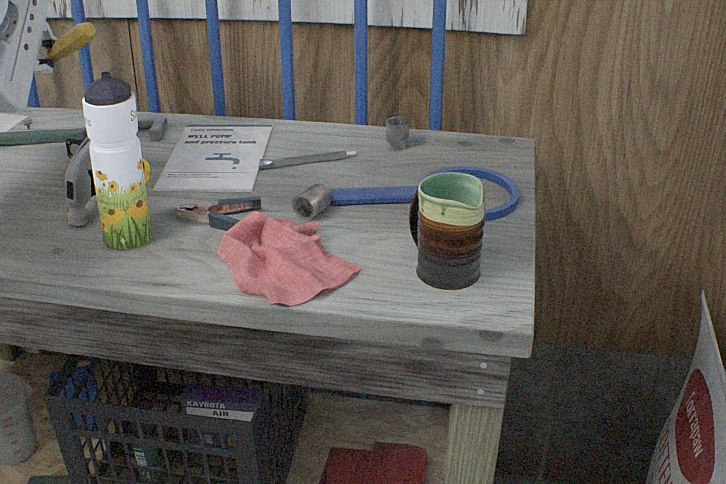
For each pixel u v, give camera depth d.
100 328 1.019
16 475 1.440
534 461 1.819
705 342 1.373
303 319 0.935
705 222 1.430
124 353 1.035
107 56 1.466
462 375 0.953
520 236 1.056
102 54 1.466
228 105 1.479
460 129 1.424
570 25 1.290
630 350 1.609
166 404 1.596
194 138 1.296
